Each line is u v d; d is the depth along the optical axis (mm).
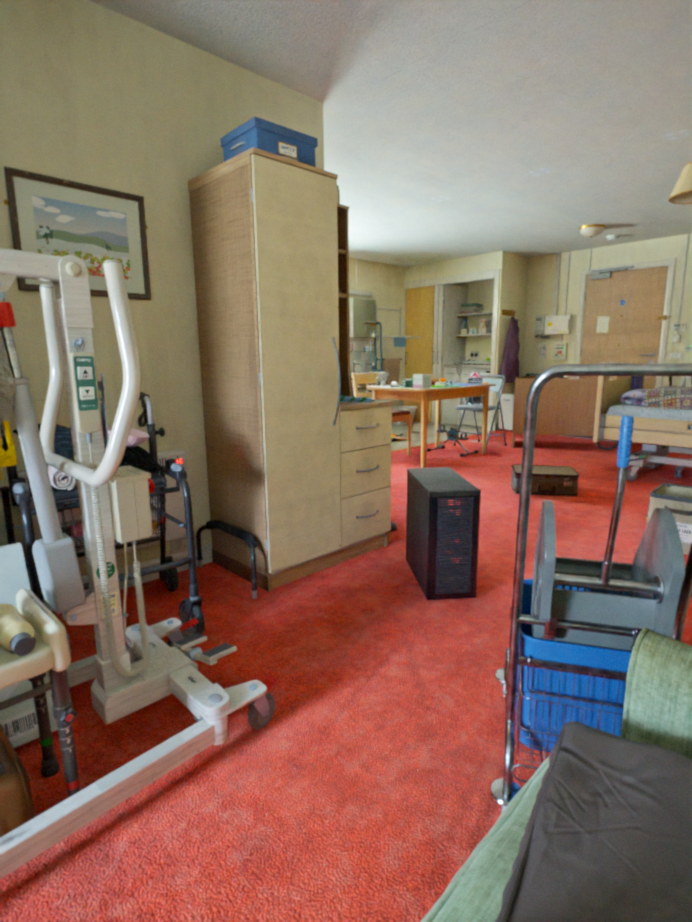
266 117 2542
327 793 1241
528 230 5631
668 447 4633
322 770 1310
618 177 3965
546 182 4067
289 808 1201
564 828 574
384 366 7728
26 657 1031
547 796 613
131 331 1048
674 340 6071
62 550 1228
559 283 6956
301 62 2381
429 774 1295
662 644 771
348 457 2516
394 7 2011
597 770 656
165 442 2408
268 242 2039
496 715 1505
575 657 1135
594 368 880
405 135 3179
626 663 1106
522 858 542
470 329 7726
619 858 539
